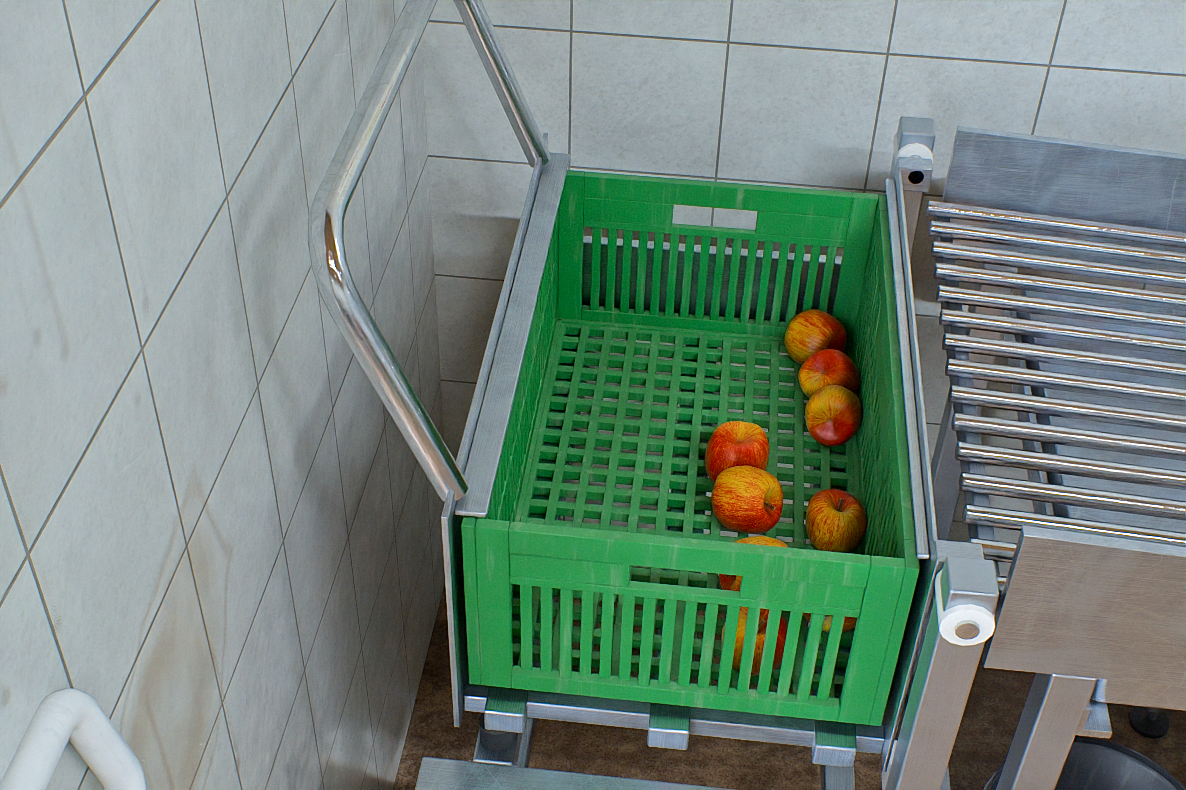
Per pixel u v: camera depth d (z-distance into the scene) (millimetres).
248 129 1219
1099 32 1779
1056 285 1604
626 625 1352
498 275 2115
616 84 1896
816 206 1715
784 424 1726
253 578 1349
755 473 1550
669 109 1911
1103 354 1510
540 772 1429
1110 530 1314
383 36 1674
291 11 1311
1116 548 1174
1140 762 1916
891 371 1459
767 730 1413
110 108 938
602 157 1968
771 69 1858
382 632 1975
